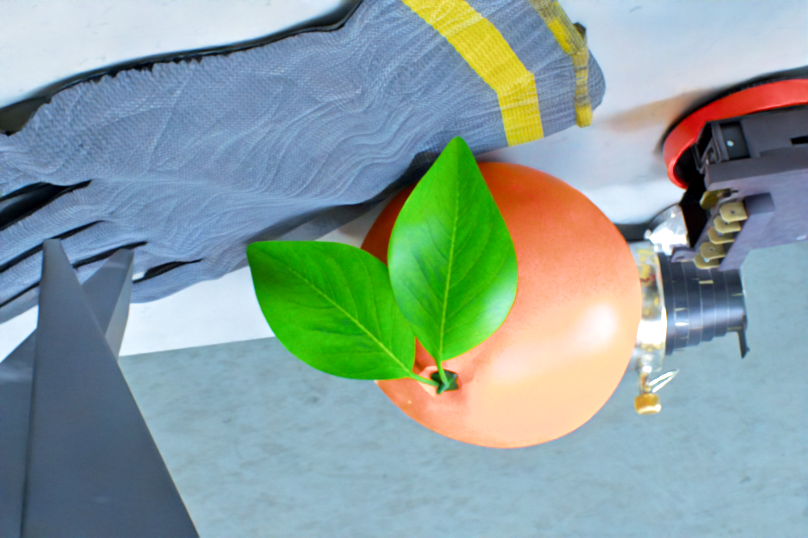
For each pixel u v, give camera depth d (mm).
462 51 401
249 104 390
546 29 401
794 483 767
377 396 720
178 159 399
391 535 693
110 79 373
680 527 737
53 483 114
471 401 450
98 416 121
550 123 469
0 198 424
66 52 364
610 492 734
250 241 475
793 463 772
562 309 444
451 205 433
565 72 434
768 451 770
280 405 704
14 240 421
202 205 439
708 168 476
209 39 376
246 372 706
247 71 382
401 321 445
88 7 347
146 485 115
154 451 119
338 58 384
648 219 602
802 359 801
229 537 670
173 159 397
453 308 435
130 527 111
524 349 443
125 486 115
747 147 482
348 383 719
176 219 441
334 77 390
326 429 706
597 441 744
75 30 355
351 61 386
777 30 461
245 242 475
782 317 809
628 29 433
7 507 111
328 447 702
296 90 391
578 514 724
